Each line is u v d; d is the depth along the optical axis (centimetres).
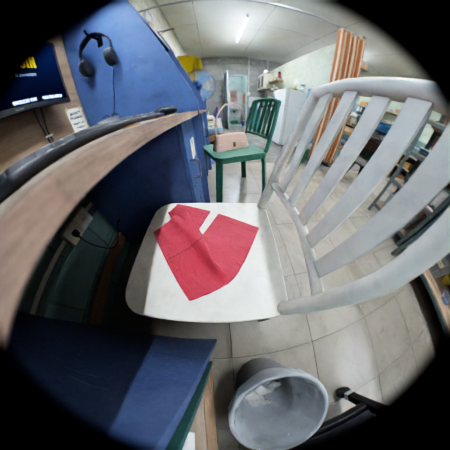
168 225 40.2
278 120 202.3
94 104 32.6
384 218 8.2
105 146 5.5
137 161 39.2
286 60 209.4
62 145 6.4
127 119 17.2
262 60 226.8
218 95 328.4
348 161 13.5
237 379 28.4
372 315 39.5
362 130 10.2
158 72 30.0
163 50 22.9
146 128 9.9
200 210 44.3
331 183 17.1
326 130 16.5
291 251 77.8
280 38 108.1
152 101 39.5
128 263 74.9
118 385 6.5
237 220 40.5
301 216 25.2
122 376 8.8
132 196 50.9
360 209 101.7
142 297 25.1
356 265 64.0
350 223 89.8
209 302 24.9
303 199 113.1
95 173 5.1
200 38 124.0
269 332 47.4
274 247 33.6
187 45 146.7
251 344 44.2
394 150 6.5
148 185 47.7
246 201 112.6
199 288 26.9
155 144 35.7
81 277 39.5
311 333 43.3
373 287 7.4
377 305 42.3
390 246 67.6
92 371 7.0
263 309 23.2
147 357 18.8
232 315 22.8
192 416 7.2
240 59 228.6
